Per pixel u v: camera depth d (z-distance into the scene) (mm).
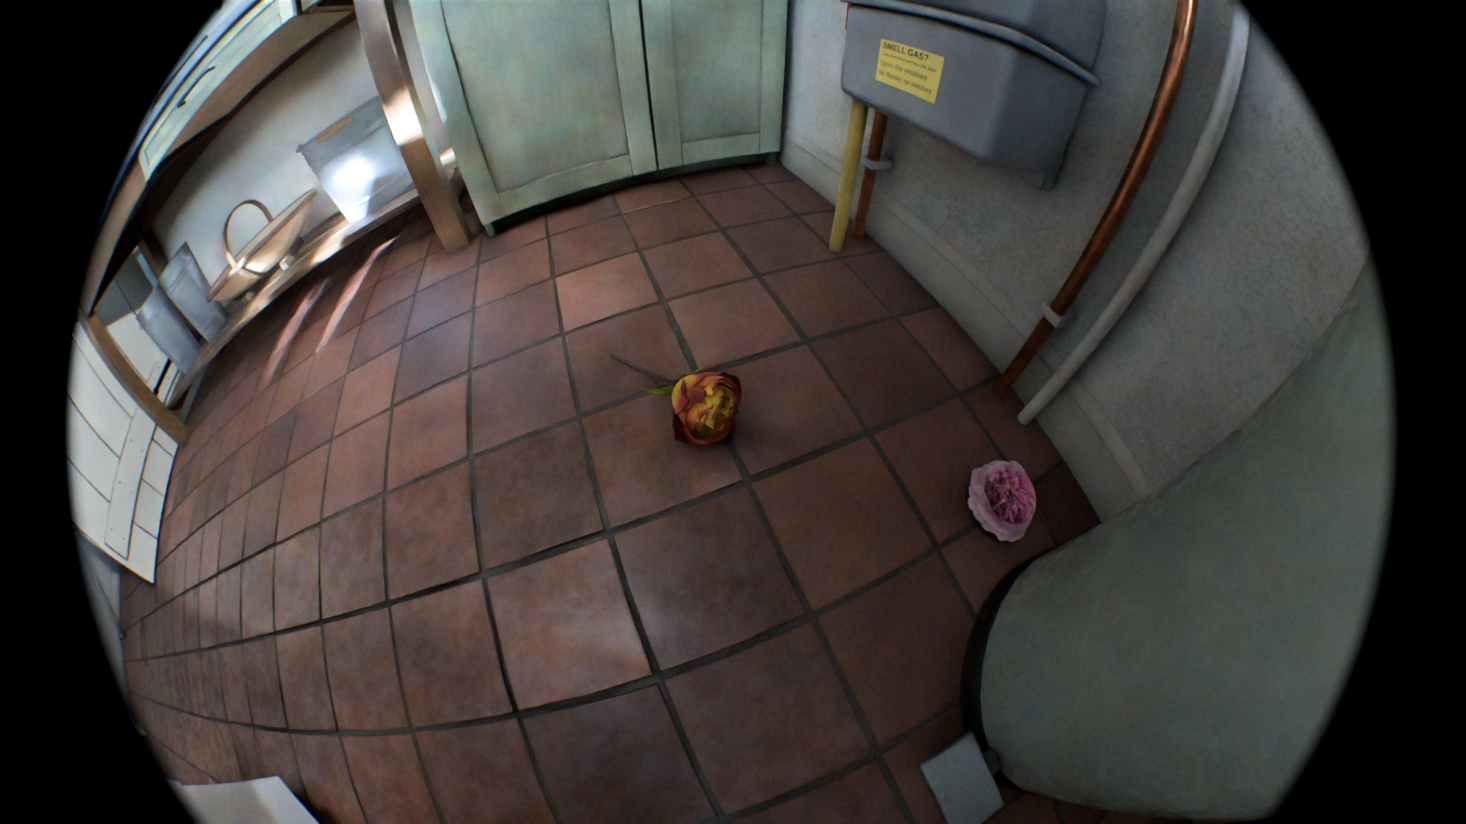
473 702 310
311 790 176
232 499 399
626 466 458
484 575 388
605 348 553
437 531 410
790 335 562
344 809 182
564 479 449
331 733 245
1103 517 397
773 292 613
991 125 230
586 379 525
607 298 610
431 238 789
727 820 264
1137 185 203
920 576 387
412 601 362
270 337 668
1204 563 104
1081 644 186
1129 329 304
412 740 273
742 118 737
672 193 798
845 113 601
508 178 648
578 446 472
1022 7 128
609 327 575
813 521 423
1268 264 101
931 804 256
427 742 275
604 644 356
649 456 465
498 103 510
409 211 926
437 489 439
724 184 817
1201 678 75
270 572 344
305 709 249
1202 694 70
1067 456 445
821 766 292
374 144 517
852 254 673
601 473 454
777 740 308
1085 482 421
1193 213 169
